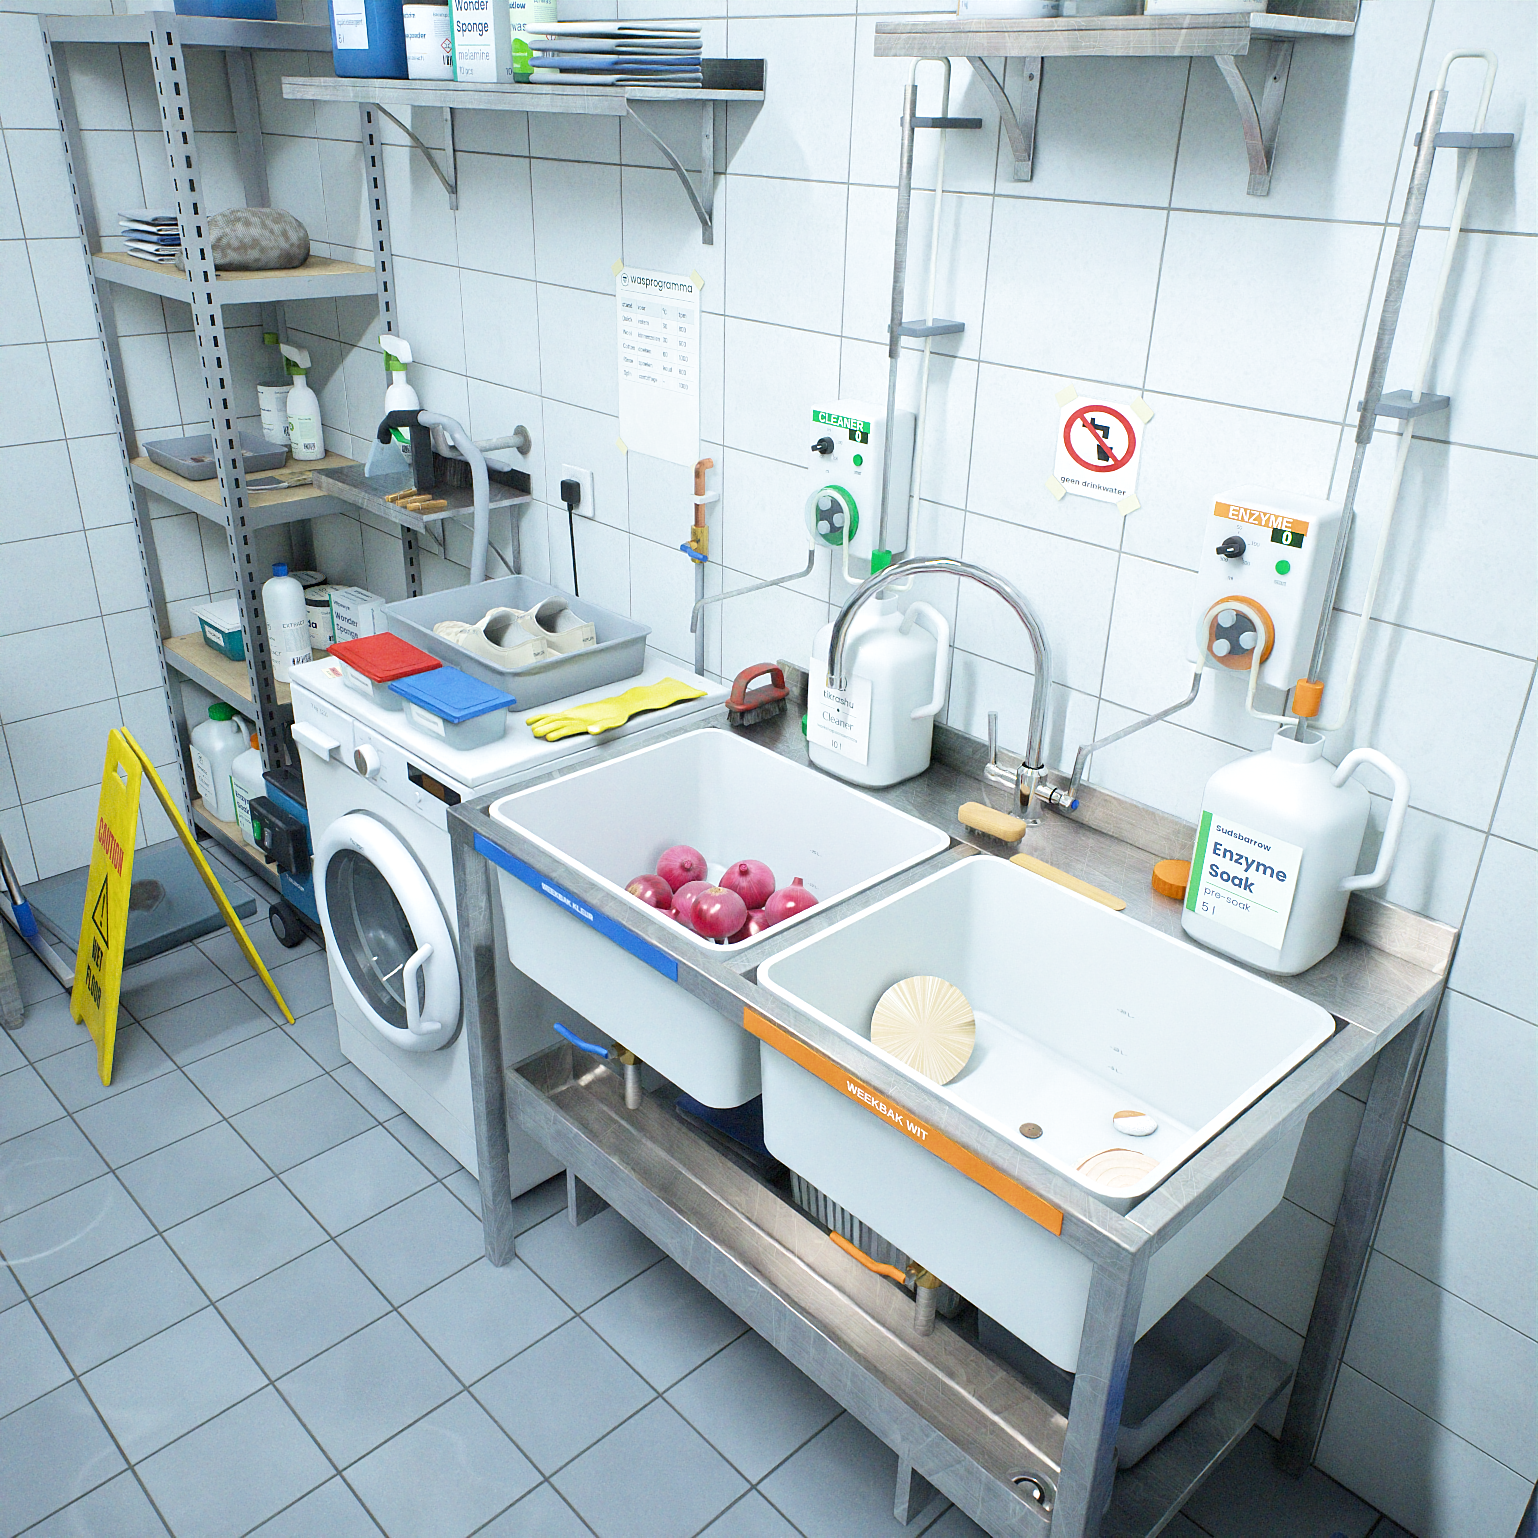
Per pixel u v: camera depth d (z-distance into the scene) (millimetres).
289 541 3439
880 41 1561
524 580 2566
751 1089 1725
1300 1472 1935
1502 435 1400
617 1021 1813
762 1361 2092
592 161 2277
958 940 1836
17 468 2966
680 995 1676
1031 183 1702
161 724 3369
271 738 2960
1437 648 1507
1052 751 1930
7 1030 2777
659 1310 2175
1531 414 1376
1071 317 1714
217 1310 2160
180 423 3166
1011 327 1781
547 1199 2385
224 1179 2413
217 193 3060
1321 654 1503
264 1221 2326
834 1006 1685
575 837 2031
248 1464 1921
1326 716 1621
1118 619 1790
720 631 2382
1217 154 1527
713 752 2164
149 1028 2791
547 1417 1997
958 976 1862
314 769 2400
